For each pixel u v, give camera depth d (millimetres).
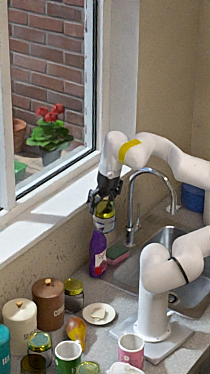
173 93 3099
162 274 2201
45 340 2265
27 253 2468
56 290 2408
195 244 2242
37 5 3618
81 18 3494
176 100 3140
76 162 2870
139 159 2254
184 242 2247
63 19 3558
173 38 2975
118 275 2789
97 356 2345
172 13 2915
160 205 3198
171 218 3104
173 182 3323
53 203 2656
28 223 2532
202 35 3153
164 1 2836
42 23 3638
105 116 2919
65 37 3588
